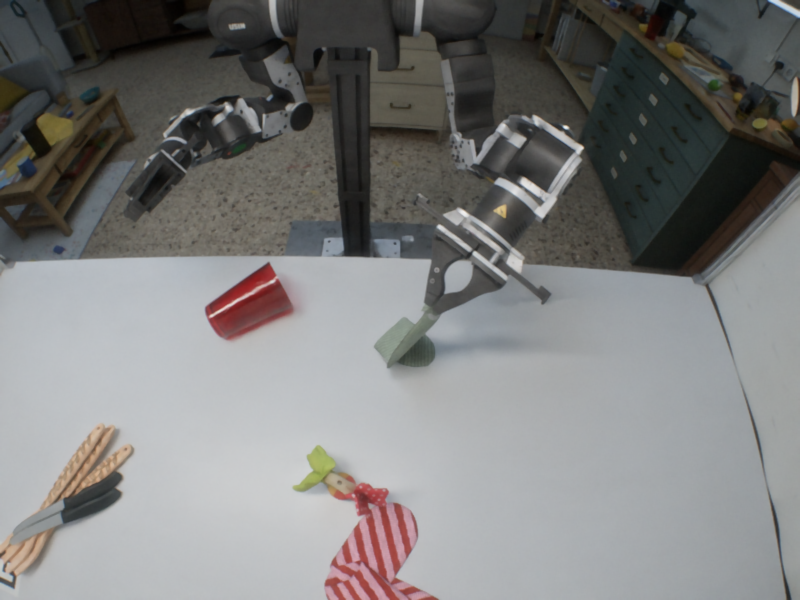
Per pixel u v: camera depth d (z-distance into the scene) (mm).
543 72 2839
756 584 352
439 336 577
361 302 602
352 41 435
